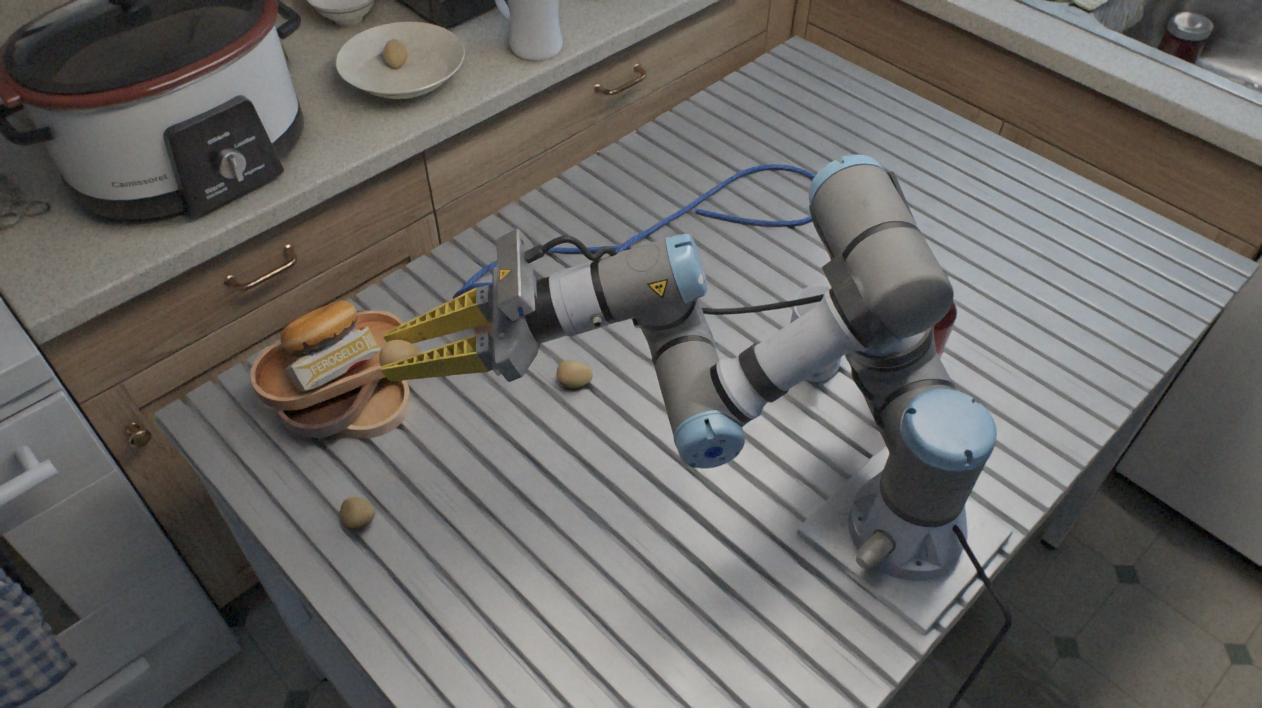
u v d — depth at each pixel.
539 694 0.989
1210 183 1.552
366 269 1.573
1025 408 1.232
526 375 1.283
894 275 0.786
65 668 1.381
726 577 1.076
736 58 1.959
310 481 1.160
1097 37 1.613
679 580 1.073
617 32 1.623
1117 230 1.457
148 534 1.458
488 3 1.637
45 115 1.173
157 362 1.393
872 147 1.588
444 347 0.921
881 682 0.998
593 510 1.133
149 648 1.608
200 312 1.392
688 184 1.526
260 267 1.421
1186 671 1.835
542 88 1.568
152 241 1.282
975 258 1.414
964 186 1.522
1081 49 1.589
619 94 1.767
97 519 1.372
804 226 1.460
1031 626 1.894
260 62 1.271
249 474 1.179
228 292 1.407
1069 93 1.651
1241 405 1.714
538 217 1.487
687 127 1.623
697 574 1.078
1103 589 1.946
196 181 1.265
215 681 1.820
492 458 1.181
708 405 0.869
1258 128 1.447
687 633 1.033
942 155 1.574
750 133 1.614
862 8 1.878
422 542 1.104
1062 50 1.587
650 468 1.171
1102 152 1.662
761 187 1.534
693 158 1.568
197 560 1.688
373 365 1.220
